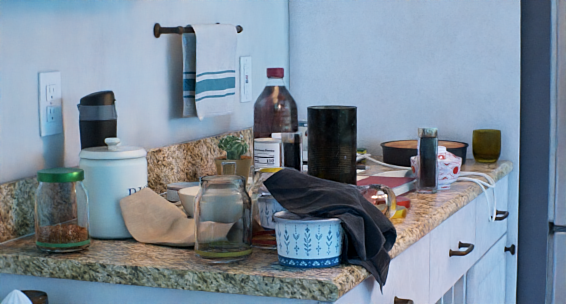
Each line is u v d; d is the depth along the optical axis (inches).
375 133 126.79
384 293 76.10
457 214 97.57
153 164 96.85
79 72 86.46
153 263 69.51
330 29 127.21
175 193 92.06
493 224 114.67
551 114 121.75
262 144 99.06
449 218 94.56
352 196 71.30
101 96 81.41
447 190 99.51
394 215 85.19
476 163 118.89
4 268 72.31
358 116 127.25
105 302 70.50
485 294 113.52
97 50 88.91
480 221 107.84
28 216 78.92
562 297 123.22
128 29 93.55
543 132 121.96
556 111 121.47
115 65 91.75
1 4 76.23
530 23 121.10
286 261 68.49
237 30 108.73
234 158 101.99
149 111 97.70
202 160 106.23
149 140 97.90
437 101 123.96
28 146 80.19
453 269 96.92
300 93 129.29
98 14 88.80
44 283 71.92
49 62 82.37
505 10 120.24
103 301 70.54
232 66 106.90
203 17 107.33
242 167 101.43
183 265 68.91
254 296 66.93
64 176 71.86
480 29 121.41
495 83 121.53
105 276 69.73
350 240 71.29
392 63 125.21
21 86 79.04
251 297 67.01
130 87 94.30
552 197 122.72
